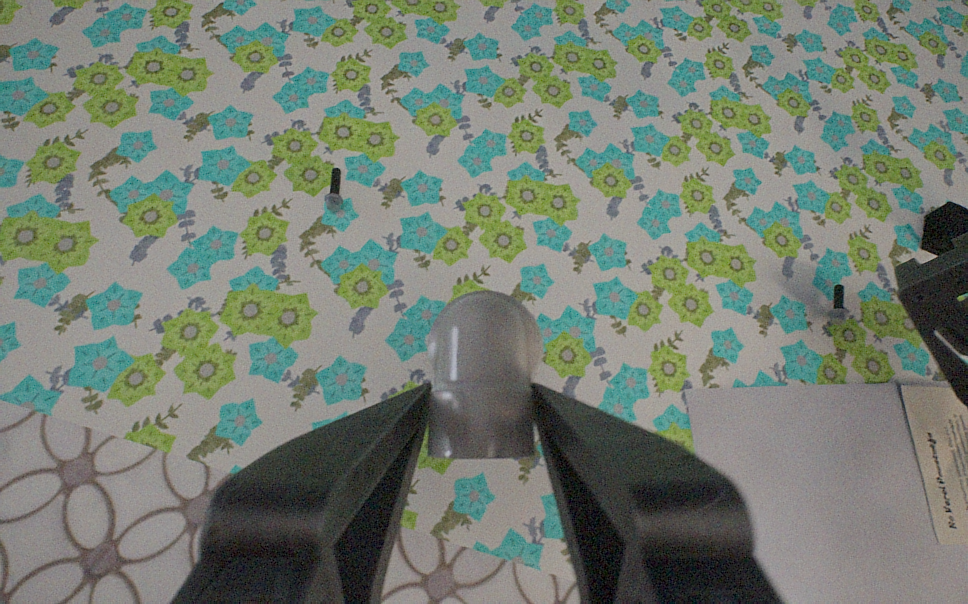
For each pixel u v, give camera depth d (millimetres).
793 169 313
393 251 254
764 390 258
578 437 93
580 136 297
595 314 259
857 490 247
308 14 297
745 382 258
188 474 207
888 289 292
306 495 66
